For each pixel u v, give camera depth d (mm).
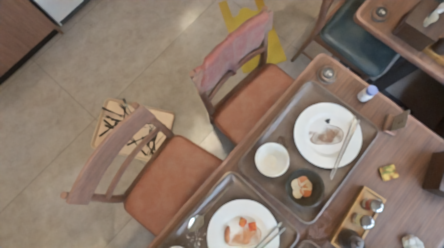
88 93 1799
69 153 1714
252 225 882
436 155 926
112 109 1765
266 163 944
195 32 1880
